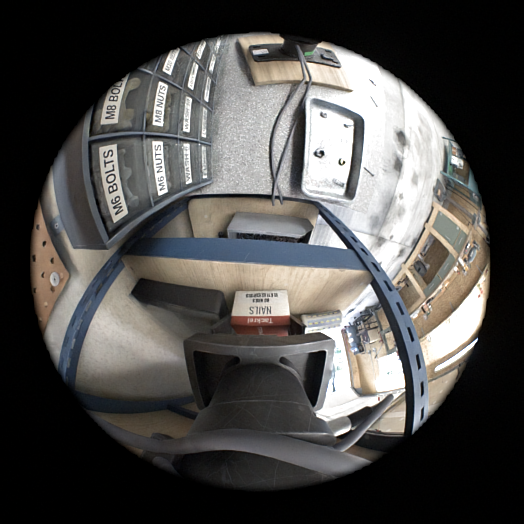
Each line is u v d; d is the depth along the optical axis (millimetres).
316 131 158
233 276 163
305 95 96
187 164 134
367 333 2193
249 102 124
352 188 220
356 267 153
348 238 206
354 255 174
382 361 1718
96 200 65
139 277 182
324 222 1221
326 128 149
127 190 66
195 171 173
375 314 2275
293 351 66
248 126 165
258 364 63
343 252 177
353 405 1161
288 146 189
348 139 153
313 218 408
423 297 926
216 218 421
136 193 77
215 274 162
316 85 73
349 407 1140
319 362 70
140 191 77
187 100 60
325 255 167
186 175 141
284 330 152
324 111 120
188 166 138
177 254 151
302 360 76
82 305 53
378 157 160
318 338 72
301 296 189
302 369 74
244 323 145
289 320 143
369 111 80
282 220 374
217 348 66
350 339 2785
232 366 63
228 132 172
